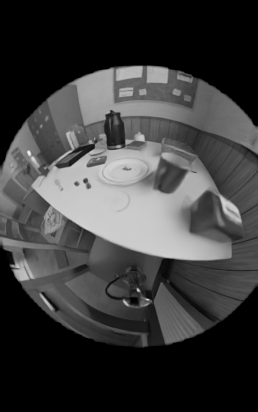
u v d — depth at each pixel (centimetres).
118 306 36.2
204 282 18.4
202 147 48.0
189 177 26.4
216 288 10.1
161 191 20.5
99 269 29.2
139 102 34.5
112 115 20.6
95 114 47.0
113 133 29.1
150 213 17.6
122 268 30.9
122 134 32.0
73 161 31.2
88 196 19.6
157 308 24.6
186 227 15.9
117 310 32.4
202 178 27.5
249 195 10.4
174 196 20.5
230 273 9.0
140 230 15.5
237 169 15.8
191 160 26.9
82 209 17.4
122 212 17.5
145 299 9.2
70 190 21.0
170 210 18.2
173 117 42.8
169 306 19.1
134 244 14.0
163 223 16.4
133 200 19.3
